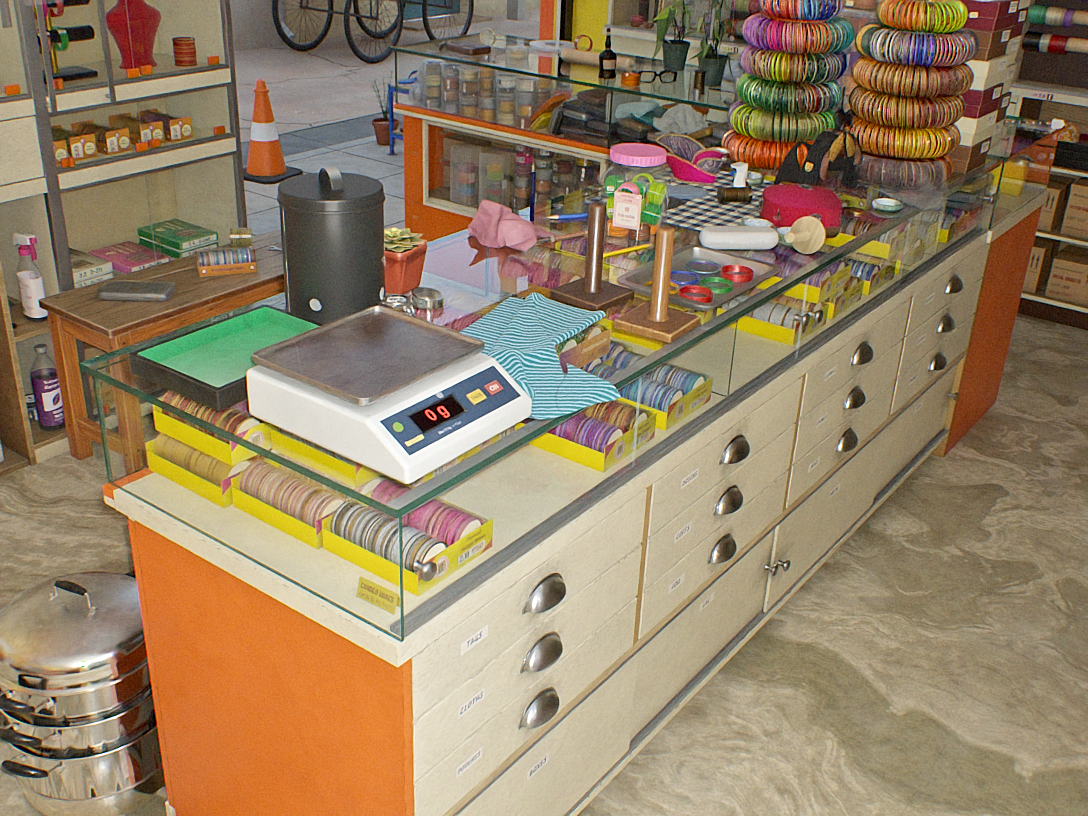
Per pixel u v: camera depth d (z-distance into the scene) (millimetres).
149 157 3386
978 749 2465
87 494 3251
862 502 3077
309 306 1919
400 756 1618
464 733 1728
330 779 1755
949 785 2368
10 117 3014
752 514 2428
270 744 1830
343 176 1960
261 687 1787
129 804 2181
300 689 1719
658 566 2118
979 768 2415
